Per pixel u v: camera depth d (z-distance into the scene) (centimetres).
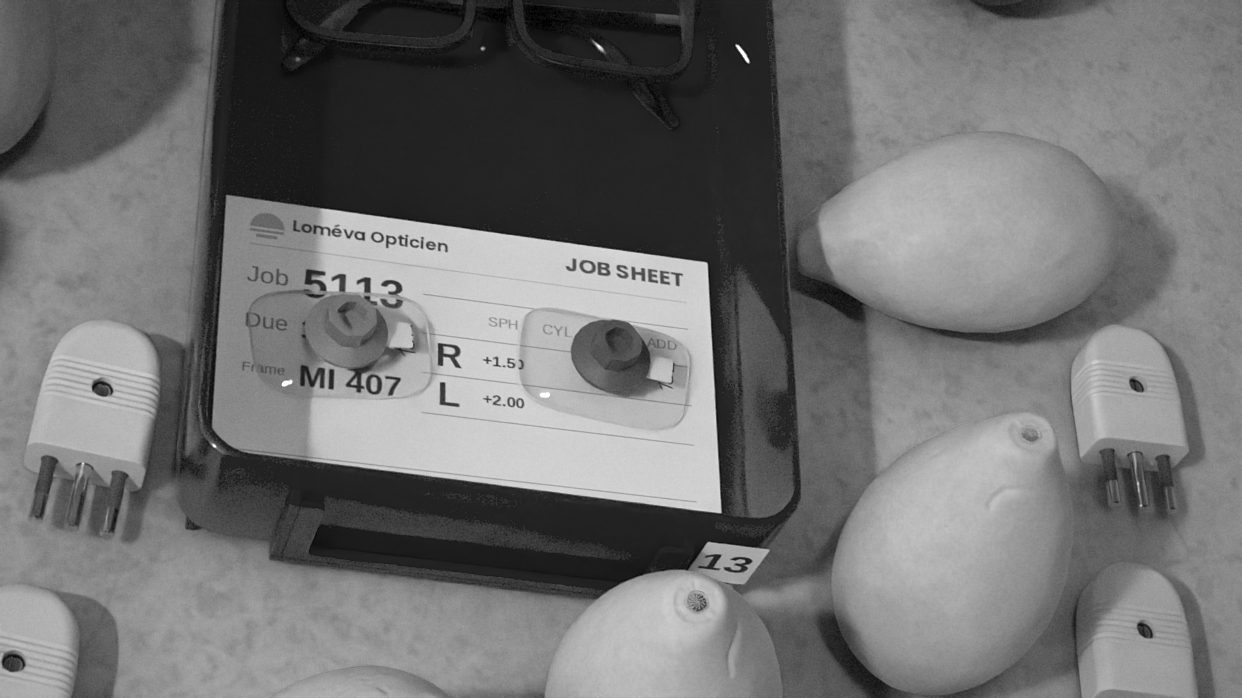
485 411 73.7
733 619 62.4
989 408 80.1
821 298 80.4
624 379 74.3
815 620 74.3
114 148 75.7
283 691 62.6
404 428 72.7
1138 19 90.9
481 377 74.3
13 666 65.0
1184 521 80.0
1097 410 79.1
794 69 85.0
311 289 74.2
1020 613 69.0
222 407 71.3
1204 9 92.1
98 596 68.2
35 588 66.0
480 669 70.4
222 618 68.9
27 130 72.5
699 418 75.7
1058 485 68.0
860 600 70.2
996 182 76.7
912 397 79.4
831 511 76.4
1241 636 78.3
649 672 62.2
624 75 79.3
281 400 72.0
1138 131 88.1
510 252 76.9
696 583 62.1
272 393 72.0
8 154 74.5
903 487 69.1
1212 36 91.5
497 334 75.2
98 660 67.3
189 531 70.0
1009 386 80.7
